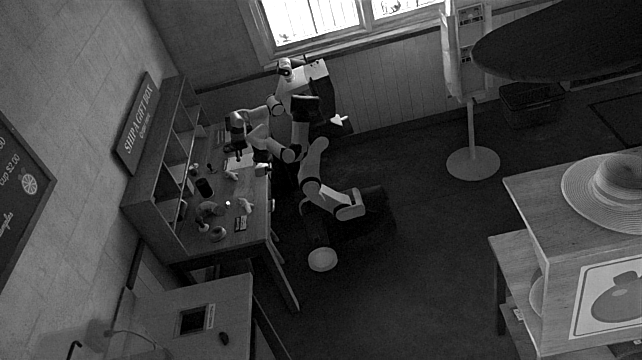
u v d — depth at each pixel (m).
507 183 1.741
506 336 2.741
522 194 1.688
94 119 2.426
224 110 4.028
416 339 2.860
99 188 2.326
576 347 1.820
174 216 2.699
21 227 1.746
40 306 1.764
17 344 1.623
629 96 3.919
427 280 3.133
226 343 2.032
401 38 3.718
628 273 1.531
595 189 1.584
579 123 3.840
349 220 3.448
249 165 3.212
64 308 1.887
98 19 2.706
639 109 3.783
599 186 1.561
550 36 0.353
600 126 3.760
